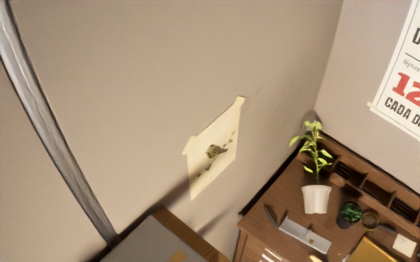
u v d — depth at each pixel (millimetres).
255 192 1389
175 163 698
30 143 373
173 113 596
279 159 1417
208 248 673
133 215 670
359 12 1033
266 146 1156
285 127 1227
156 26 449
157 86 521
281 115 1110
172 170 703
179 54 522
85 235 566
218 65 631
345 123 1370
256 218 1308
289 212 1322
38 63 330
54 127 394
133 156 566
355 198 1351
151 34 450
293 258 1188
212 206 1038
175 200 795
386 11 955
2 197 369
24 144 366
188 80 579
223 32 586
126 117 500
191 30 514
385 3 941
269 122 1045
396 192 1302
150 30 444
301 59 989
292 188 1397
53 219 473
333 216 1300
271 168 1386
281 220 1299
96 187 525
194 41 535
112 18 382
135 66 459
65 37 342
